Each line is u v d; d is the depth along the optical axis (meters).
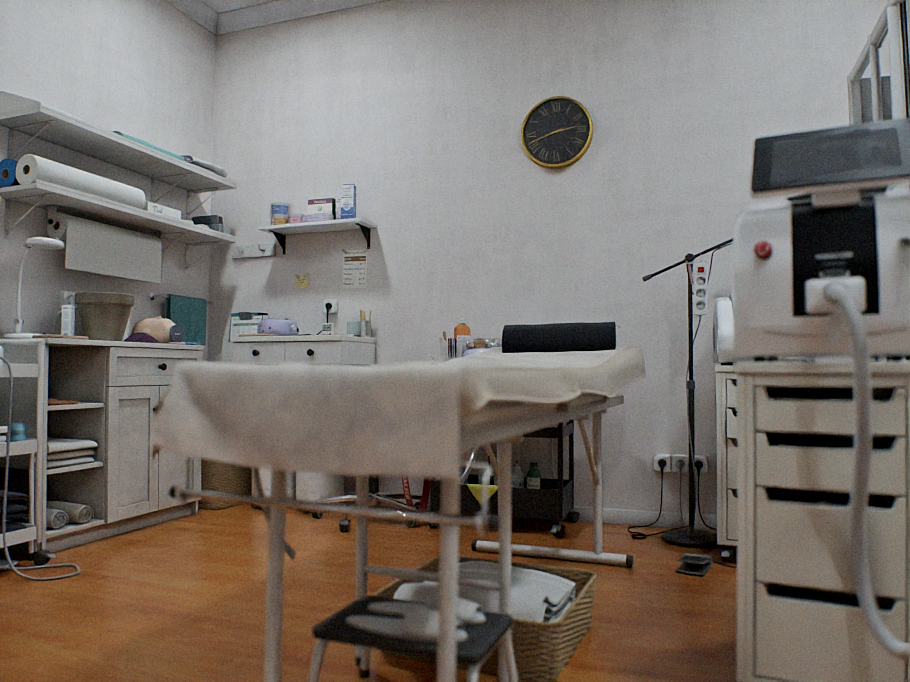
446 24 3.615
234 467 3.602
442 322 3.558
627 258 3.256
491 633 1.360
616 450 3.239
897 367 1.288
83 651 1.705
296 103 3.908
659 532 3.010
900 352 1.302
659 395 3.183
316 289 3.815
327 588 2.254
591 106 3.340
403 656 1.700
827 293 1.273
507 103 3.485
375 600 1.552
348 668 1.642
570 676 1.600
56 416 2.951
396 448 1.064
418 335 3.600
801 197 1.496
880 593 1.292
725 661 1.671
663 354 3.184
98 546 2.738
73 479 2.904
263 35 4.006
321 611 2.036
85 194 2.861
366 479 1.678
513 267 3.442
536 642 1.558
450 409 1.031
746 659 1.406
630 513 3.198
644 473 3.192
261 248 3.930
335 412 1.106
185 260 3.869
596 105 3.332
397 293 3.649
